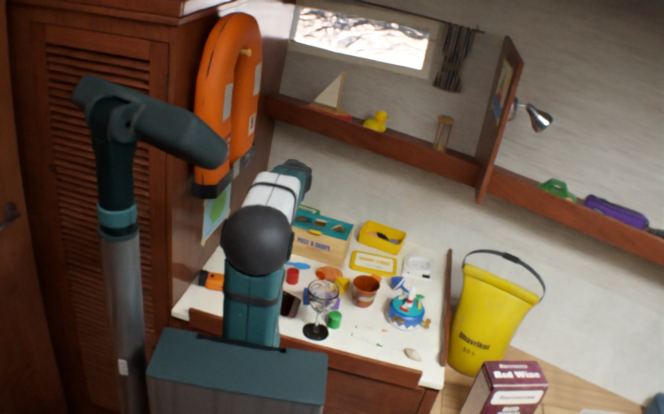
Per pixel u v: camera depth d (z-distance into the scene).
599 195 1.555
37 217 1.383
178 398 0.671
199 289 1.498
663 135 1.445
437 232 1.854
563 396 1.560
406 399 1.382
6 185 1.198
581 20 1.520
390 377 1.339
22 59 1.162
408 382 1.334
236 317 0.761
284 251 0.699
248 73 1.343
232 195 1.721
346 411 1.454
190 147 0.554
